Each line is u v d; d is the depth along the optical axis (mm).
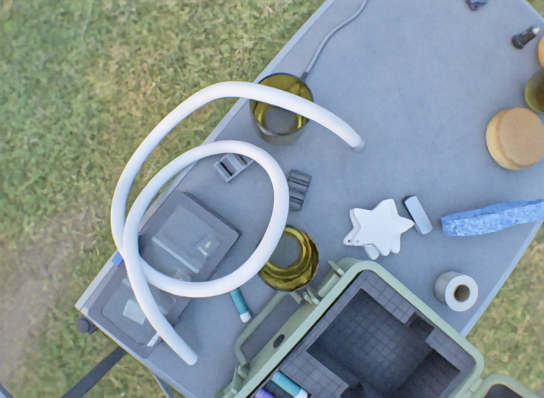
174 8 1040
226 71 1034
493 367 1009
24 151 1020
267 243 317
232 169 411
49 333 998
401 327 403
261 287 418
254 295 418
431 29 434
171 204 375
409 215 421
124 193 388
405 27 434
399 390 394
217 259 373
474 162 428
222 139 425
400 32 434
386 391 400
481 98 431
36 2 1041
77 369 994
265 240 319
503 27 437
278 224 321
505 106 432
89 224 1006
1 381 984
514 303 1019
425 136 428
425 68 432
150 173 1020
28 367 991
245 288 418
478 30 436
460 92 431
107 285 370
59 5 1041
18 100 1025
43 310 999
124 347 413
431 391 348
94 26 1039
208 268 372
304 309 378
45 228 1008
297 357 332
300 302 372
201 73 1031
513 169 420
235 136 425
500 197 426
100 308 369
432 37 434
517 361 1011
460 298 402
